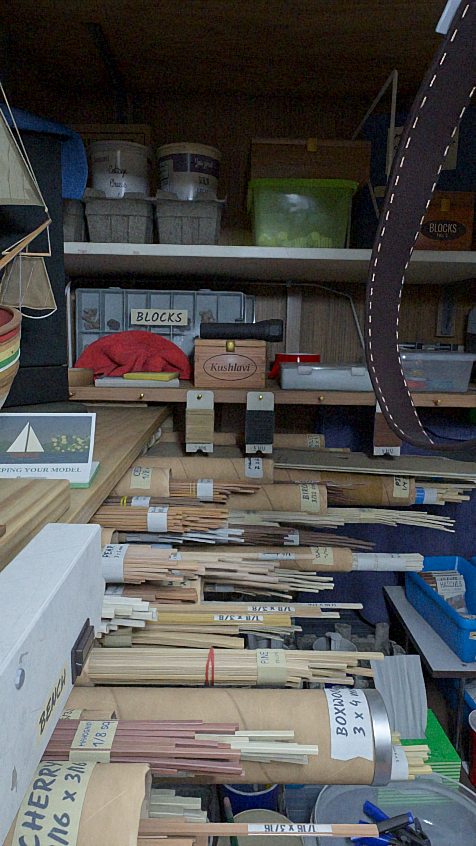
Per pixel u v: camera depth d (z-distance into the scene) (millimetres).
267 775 324
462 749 951
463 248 894
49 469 460
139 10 867
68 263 983
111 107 1175
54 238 707
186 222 874
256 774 323
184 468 775
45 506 346
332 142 854
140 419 799
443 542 1192
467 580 1094
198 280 1237
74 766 236
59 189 701
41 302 543
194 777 324
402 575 1237
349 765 322
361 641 1107
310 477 868
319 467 872
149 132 1016
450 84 243
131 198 857
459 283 1170
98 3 850
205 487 685
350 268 969
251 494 717
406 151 259
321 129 1187
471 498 1205
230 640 399
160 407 925
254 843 640
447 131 258
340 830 239
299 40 946
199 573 494
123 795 221
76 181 718
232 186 1204
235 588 581
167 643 398
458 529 1218
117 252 848
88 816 215
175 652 378
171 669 363
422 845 680
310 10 857
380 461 922
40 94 1177
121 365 1038
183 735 275
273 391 886
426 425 1135
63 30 930
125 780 228
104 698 339
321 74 1070
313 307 1249
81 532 308
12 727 194
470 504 1210
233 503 712
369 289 282
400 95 1156
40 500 347
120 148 854
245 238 1223
